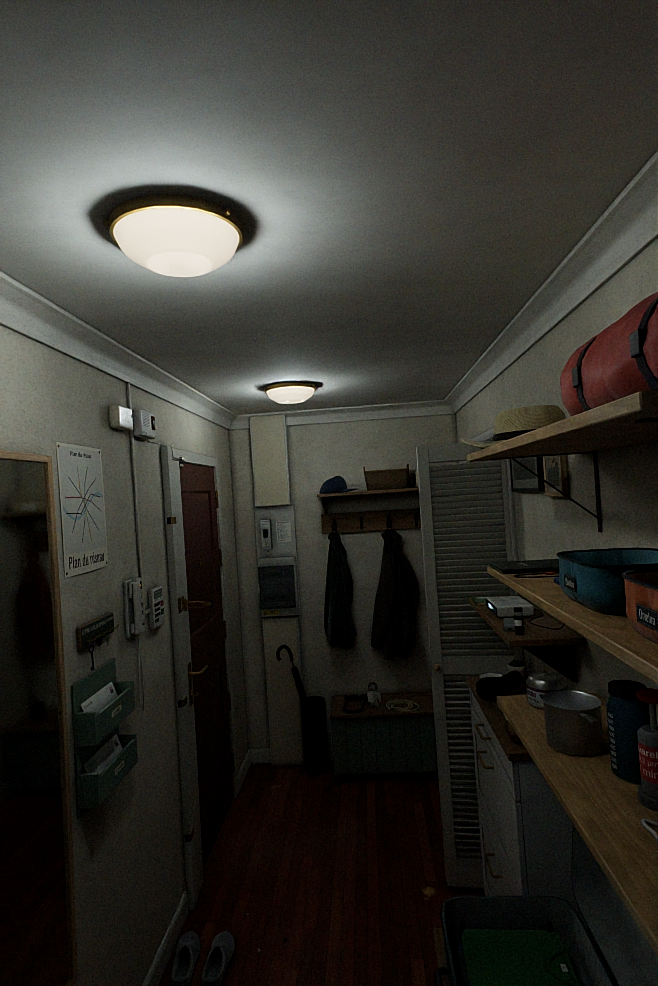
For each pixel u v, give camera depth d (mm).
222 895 2806
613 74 894
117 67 812
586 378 983
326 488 3889
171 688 2677
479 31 790
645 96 951
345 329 2128
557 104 951
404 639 3917
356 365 2738
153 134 956
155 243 1189
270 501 4071
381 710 3774
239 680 4000
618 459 1534
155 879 2382
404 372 2975
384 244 1423
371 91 887
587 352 992
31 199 1131
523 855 1873
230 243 1251
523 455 1640
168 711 2623
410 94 900
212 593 3472
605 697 1735
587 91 926
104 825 1978
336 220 1284
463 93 907
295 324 2027
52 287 1569
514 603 2219
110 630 2000
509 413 1583
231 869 2992
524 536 2488
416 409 4045
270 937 2526
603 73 890
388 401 3903
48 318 1731
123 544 2250
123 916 2087
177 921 2565
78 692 1836
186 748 2733
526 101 937
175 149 998
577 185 1211
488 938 1685
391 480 3856
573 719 1394
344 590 3948
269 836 3250
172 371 2623
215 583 3553
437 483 2753
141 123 928
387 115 944
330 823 3335
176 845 2634
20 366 1651
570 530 1925
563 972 1577
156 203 1135
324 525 4093
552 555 2129
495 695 2282
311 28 765
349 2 730
